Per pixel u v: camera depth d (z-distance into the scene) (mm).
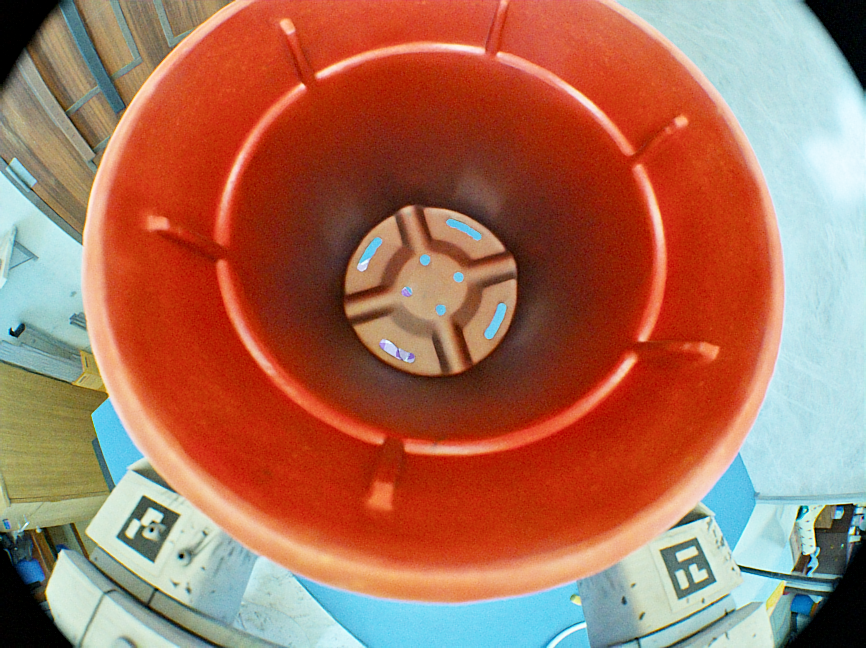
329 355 113
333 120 106
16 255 296
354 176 145
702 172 62
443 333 186
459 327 191
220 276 71
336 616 327
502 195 167
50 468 395
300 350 91
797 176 202
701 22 188
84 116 290
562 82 90
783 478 366
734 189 52
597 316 103
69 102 232
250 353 67
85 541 601
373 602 347
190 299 55
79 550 558
